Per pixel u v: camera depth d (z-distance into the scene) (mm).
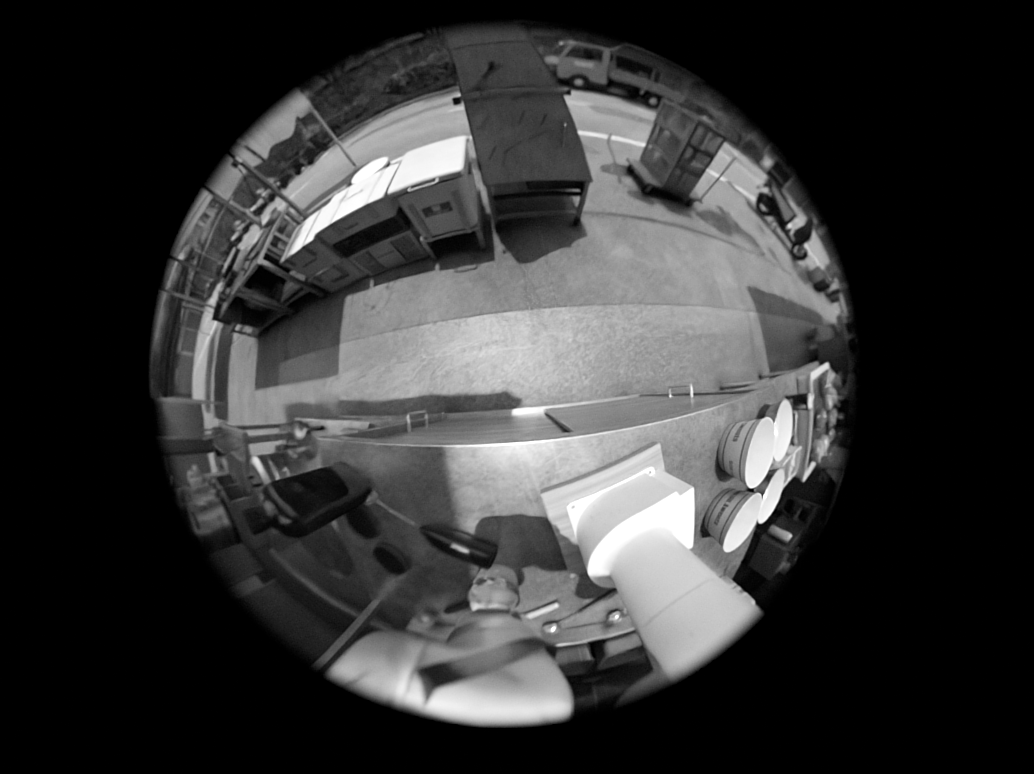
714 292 1029
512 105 355
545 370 1106
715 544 183
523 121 438
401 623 223
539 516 241
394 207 779
